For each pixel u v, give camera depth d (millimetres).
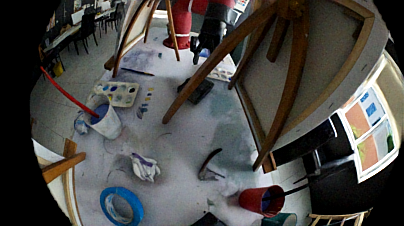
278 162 520
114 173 160
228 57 765
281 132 196
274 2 90
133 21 235
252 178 295
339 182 572
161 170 228
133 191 159
